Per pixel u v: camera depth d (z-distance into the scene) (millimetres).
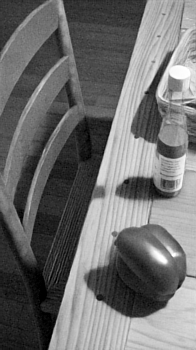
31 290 880
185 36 830
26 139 852
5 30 2479
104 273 591
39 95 888
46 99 928
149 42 946
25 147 851
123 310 556
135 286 539
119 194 677
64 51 972
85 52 2305
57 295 917
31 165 1795
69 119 1037
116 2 2656
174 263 527
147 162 719
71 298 568
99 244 621
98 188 686
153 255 522
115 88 2102
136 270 531
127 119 786
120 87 2107
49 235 1575
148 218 650
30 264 834
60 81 976
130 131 766
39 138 1894
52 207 1655
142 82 854
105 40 2376
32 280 859
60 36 949
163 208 658
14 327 1353
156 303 561
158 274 518
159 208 659
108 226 640
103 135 1898
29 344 1317
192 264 596
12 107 2032
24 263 824
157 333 535
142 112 797
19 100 2063
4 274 1476
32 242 1557
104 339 531
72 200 1084
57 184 1727
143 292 535
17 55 798
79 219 1033
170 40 950
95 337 533
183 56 836
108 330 539
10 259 1514
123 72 2184
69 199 1089
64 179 1743
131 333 536
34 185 889
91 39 2386
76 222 1029
